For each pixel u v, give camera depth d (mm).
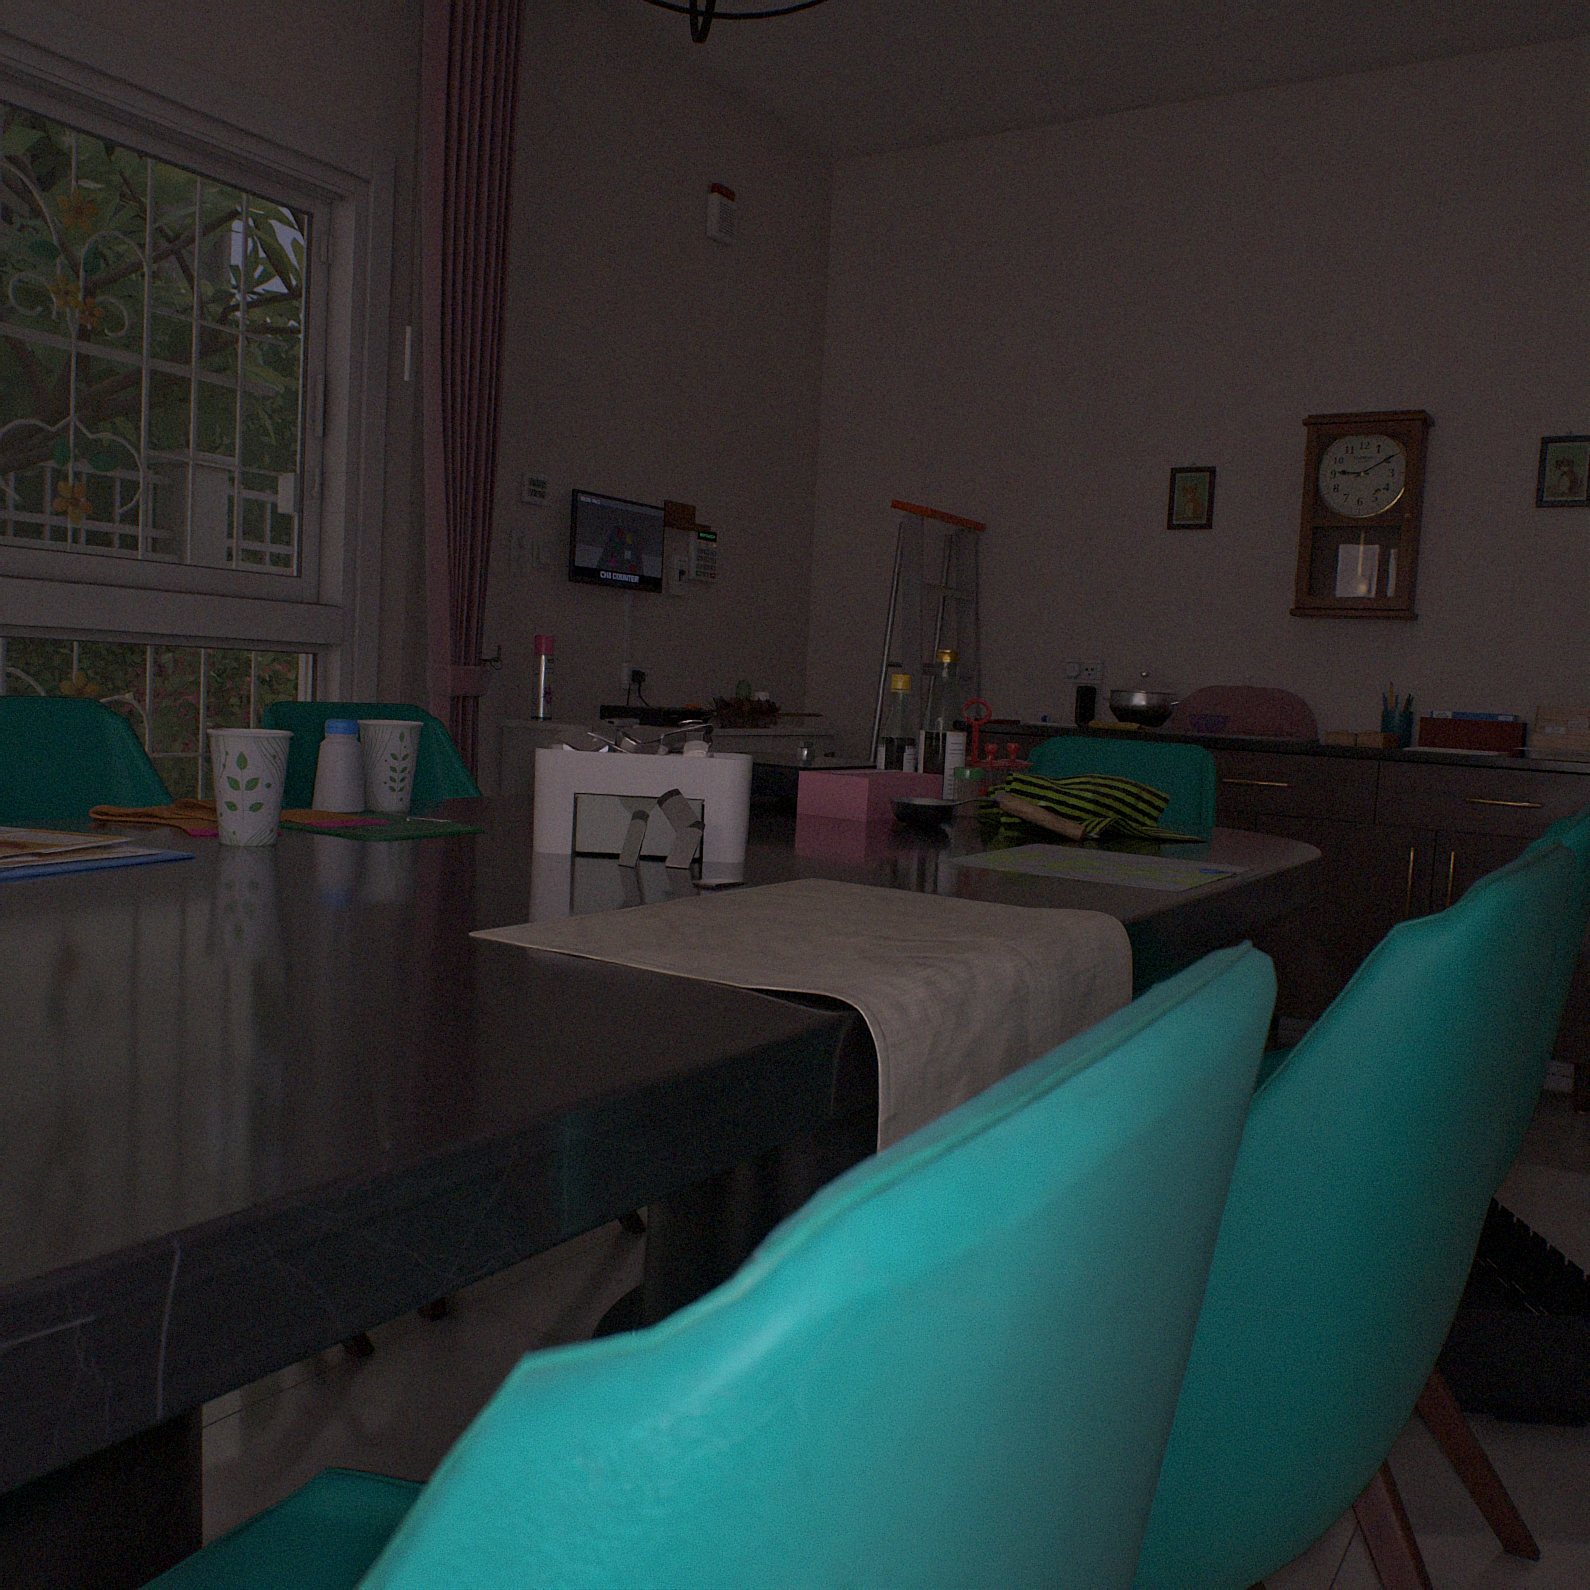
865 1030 815
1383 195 3902
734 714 3923
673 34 3928
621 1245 2311
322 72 3073
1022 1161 242
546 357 3742
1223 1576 733
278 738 1355
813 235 4771
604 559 3915
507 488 3663
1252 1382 692
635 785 1420
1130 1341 328
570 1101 606
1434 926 669
